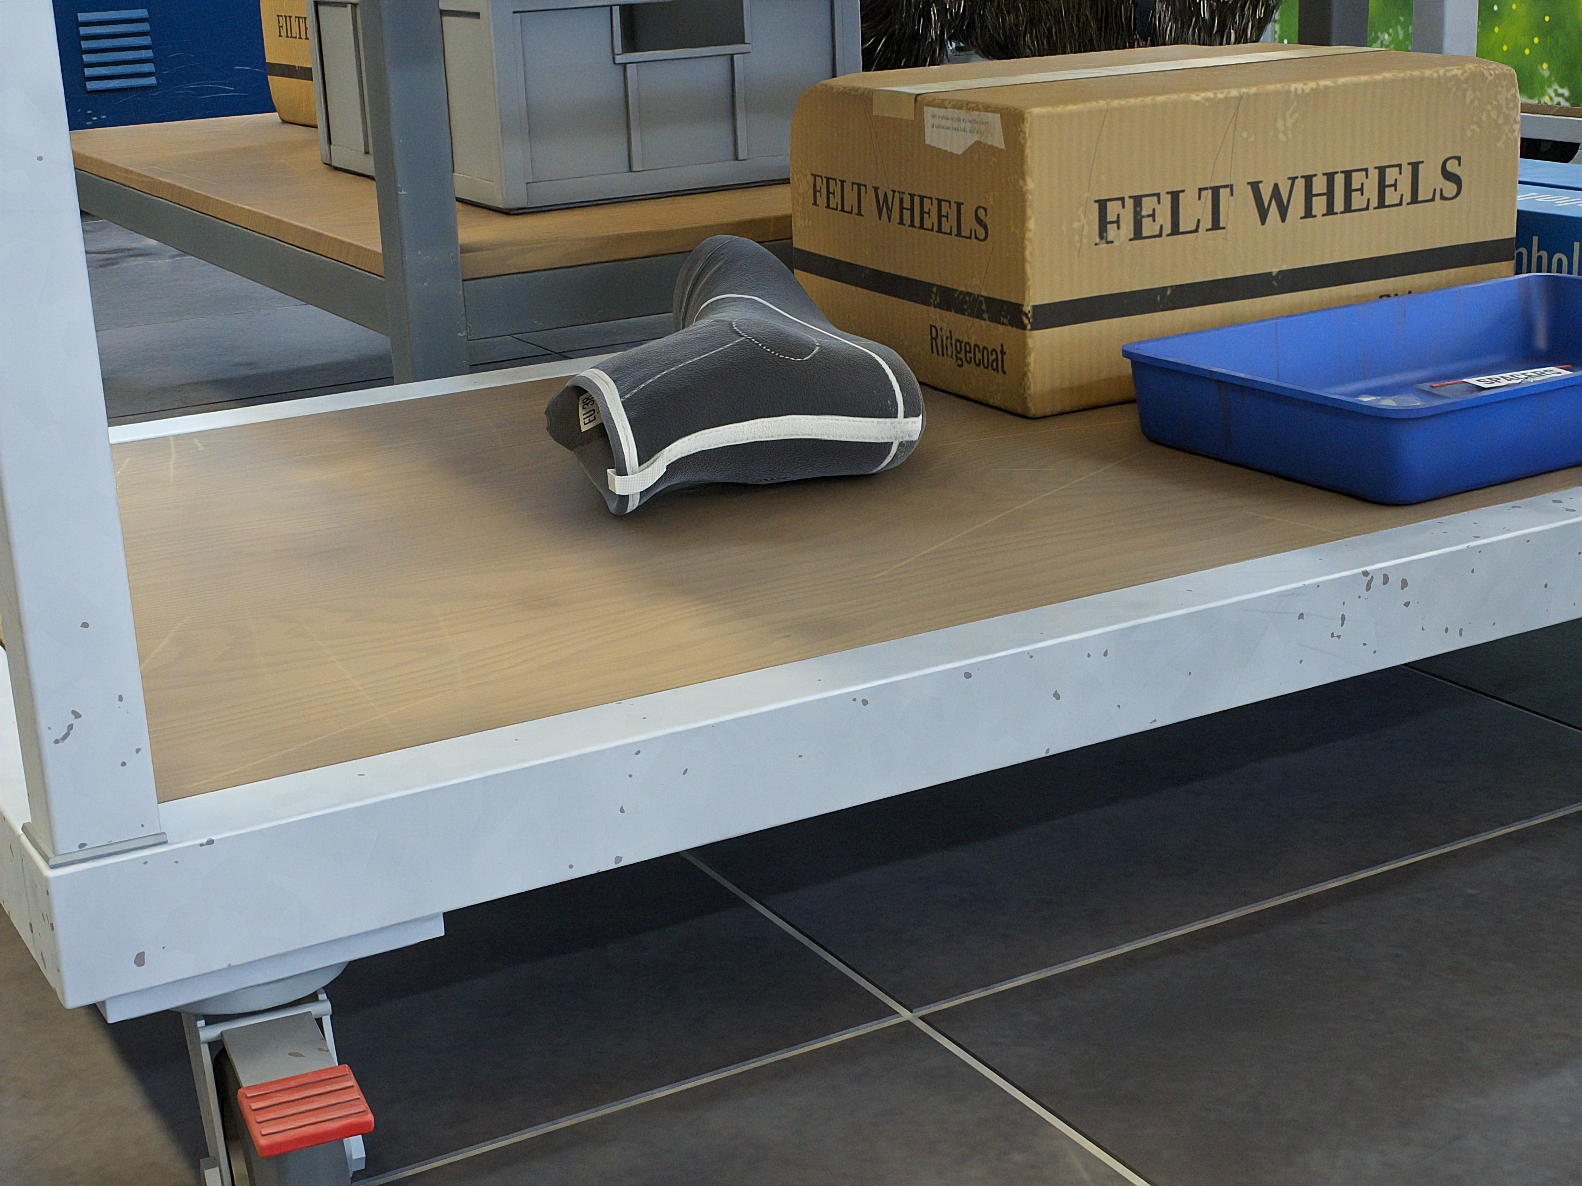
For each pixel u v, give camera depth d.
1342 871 1.164
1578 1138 0.916
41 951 0.779
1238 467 1.175
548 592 1.019
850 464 1.158
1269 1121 0.938
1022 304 1.273
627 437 1.101
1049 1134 0.936
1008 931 1.115
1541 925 1.097
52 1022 1.066
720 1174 0.918
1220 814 1.239
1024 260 1.265
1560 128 2.889
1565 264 1.433
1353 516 1.080
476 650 0.946
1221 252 1.319
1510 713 1.363
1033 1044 1.008
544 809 0.829
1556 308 1.373
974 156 1.289
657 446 1.105
